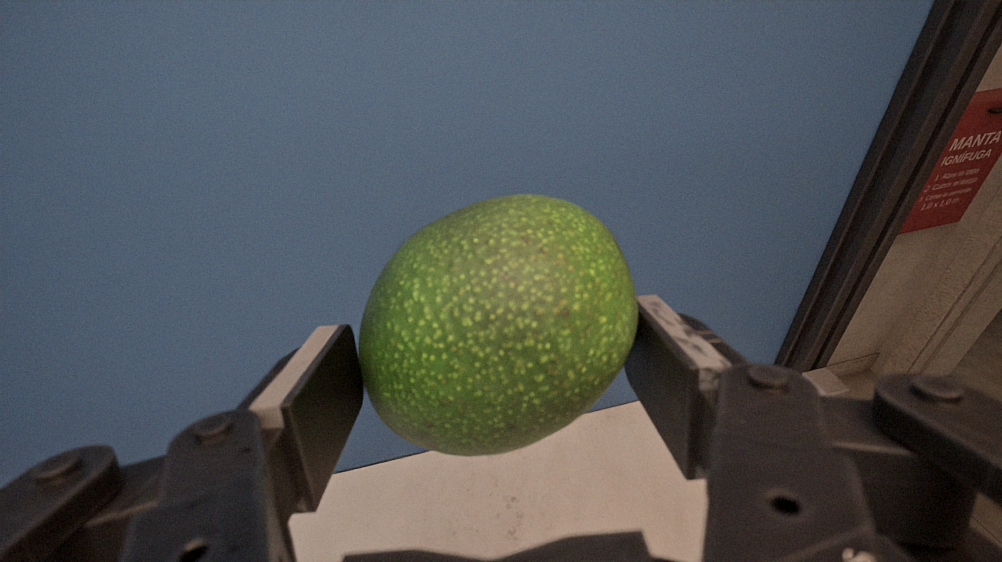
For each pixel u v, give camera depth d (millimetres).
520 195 98
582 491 396
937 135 317
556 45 254
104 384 313
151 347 305
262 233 277
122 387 318
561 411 87
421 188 284
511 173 292
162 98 226
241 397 347
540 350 80
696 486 393
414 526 381
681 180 325
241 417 71
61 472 61
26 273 260
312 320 322
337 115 249
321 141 255
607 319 83
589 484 400
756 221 363
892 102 324
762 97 301
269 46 224
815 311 428
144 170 243
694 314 410
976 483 51
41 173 233
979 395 59
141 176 244
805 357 440
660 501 385
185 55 219
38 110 218
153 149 238
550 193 307
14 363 289
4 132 220
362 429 398
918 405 58
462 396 83
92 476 61
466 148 276
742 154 324
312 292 309
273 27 220
